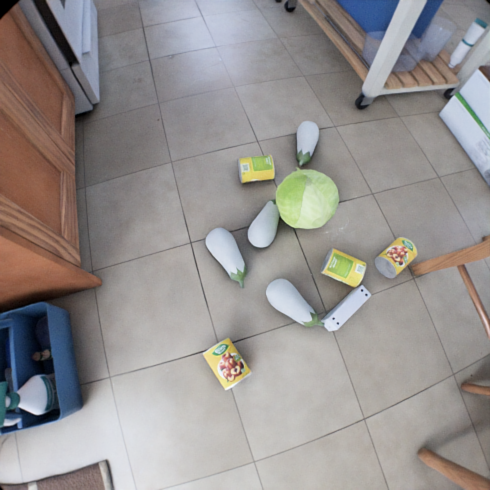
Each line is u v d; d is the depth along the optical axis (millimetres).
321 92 1033
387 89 926
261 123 960
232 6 1252
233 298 748
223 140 927
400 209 864
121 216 818
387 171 913
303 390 674
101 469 578
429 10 906
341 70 1092
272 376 684
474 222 863
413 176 913
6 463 570
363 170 909
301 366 694
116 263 768
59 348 610
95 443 606
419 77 937
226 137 932
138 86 1015
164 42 1124
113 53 1094
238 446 623
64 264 570
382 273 783
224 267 739
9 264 473
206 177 874
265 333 720
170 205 836
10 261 465
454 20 1352
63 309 690
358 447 627
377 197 875
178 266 772
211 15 1214
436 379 688
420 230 841
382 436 637
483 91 824
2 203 407
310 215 684
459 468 487
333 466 611
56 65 733
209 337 711
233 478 596
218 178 874
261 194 859
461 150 973
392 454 621
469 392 676
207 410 650
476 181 925
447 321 744
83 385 652
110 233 798
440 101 1066
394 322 740
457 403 665
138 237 797
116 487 574
